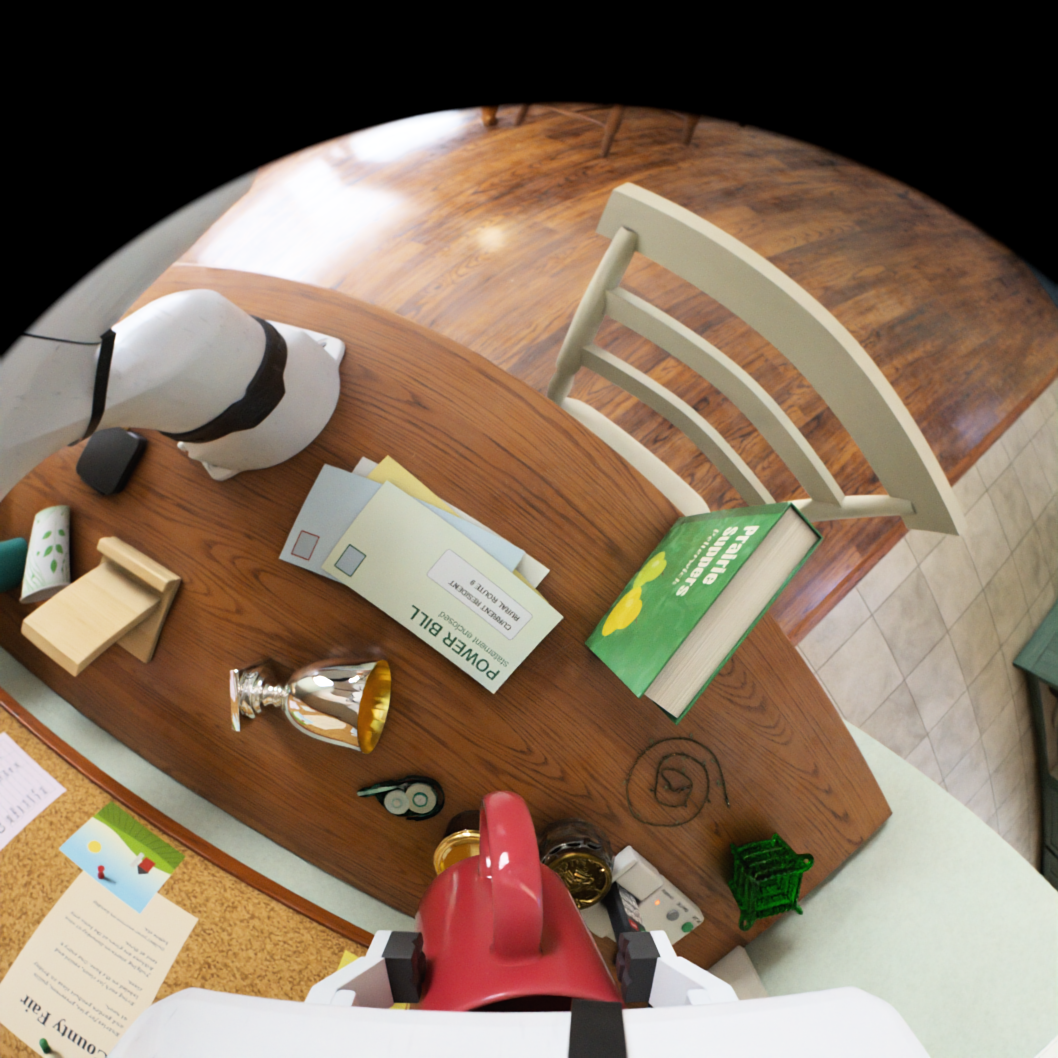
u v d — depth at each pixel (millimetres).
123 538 249
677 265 135
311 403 216
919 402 615
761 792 574
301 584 353
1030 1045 325
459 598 385
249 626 364
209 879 402
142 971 283
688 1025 96
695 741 520
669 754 524
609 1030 92
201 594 326
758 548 223
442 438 292
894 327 422
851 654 1203
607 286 187
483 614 398
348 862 556
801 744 537
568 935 159
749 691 488
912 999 498
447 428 286
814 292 409
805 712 510
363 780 494
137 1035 68
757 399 281
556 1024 96
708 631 255
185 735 413
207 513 275
